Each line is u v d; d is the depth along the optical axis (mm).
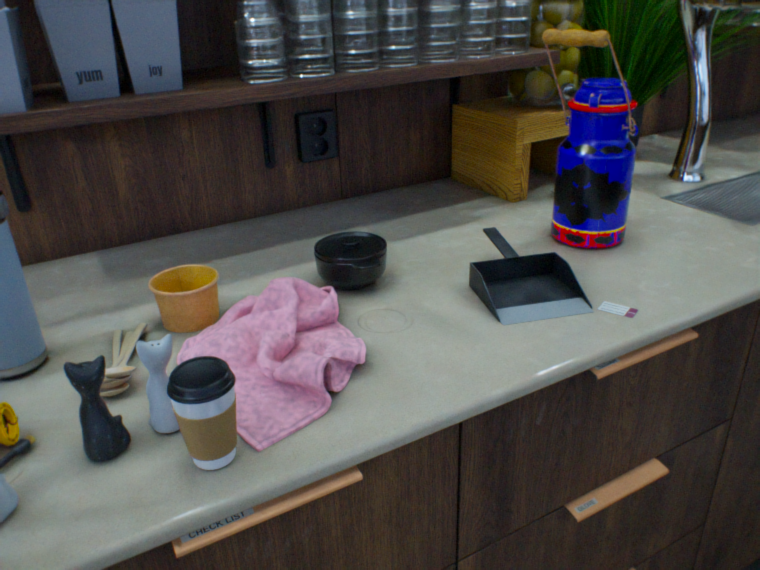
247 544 681
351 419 726
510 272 1026
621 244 1148
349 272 980
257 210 1345
